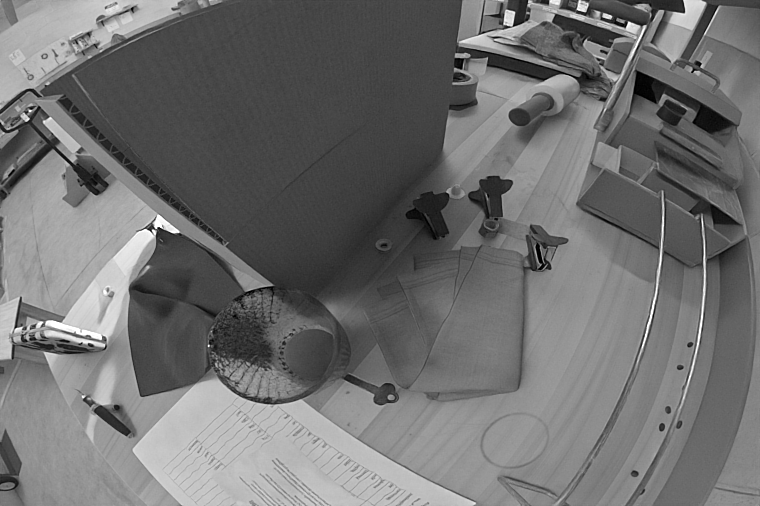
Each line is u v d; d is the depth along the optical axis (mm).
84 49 1943
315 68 116
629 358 227
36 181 1976
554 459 180
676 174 222
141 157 71
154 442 176
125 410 191
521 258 276
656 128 246
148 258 296
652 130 249
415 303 250
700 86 233
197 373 212
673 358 220
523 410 209
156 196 94
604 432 118
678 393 197
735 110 214
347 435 200
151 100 62
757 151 250
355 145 194
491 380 204
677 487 121
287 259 195
